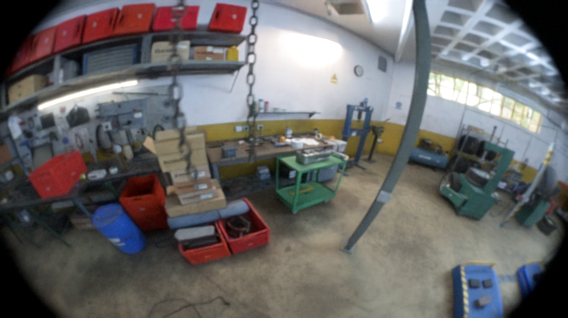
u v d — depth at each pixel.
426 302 0.607
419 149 3.588
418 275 0.948
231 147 1.588
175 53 0.131
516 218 1.088
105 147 1.389
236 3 1.205
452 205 1.989
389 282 0.961
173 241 1.381
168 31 0.847
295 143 2.101
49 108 0.664
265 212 2.031
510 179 1.844
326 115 2.972
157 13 0.625
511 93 0.862
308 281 1.088
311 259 1.341
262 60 1.904
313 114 2.683
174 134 1.231
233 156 1.593
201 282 0.978
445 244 1.243
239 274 1.131
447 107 2.915
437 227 1.567
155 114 1.600
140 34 0.731
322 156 1.909
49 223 0.677
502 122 1.924
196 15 0.809
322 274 1.159
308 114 2.760
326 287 1.013
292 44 1.937
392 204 2.187
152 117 1.596
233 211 1.490
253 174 2.684
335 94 2.823
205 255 1.171
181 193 1.229
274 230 1.730
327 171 2.696
